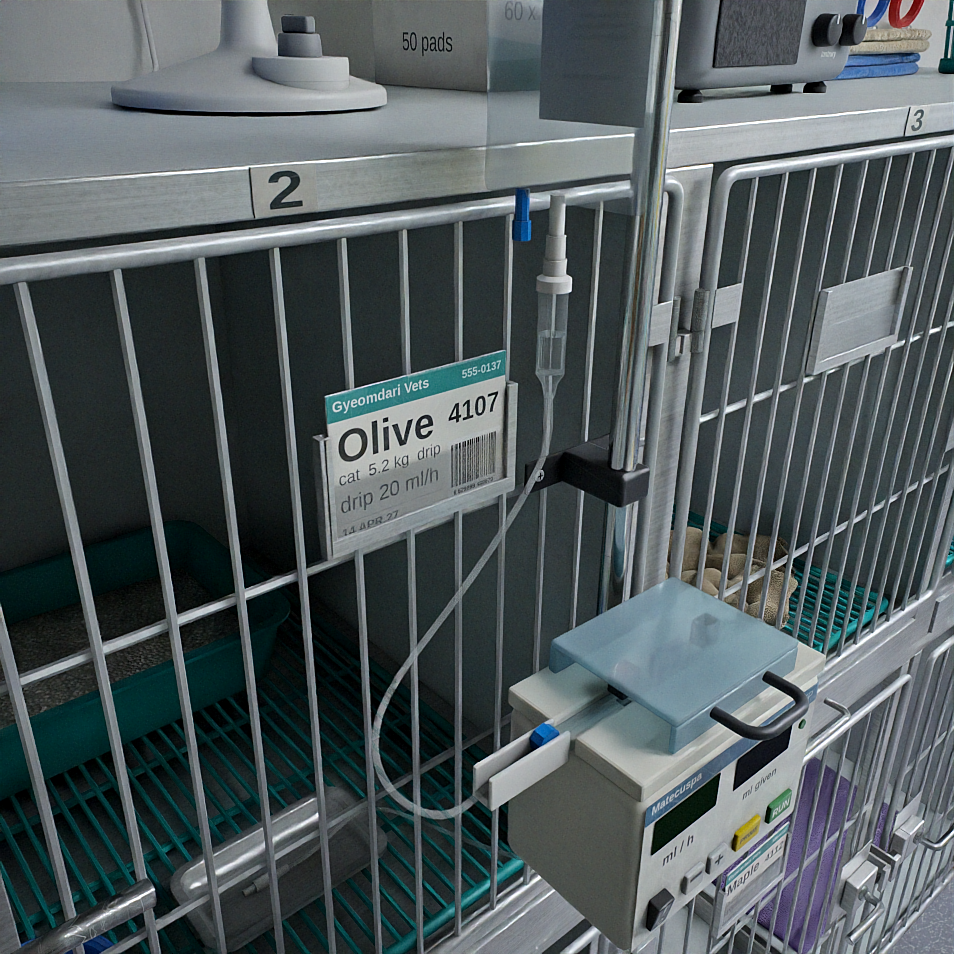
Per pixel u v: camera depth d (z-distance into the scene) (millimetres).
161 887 800
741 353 1320
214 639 1066
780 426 1304
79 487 1155
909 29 1257
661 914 507
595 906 518
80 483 1154
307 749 1039
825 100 835
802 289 1221
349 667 1083
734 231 1275
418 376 493
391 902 786
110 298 1102
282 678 1057
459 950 752
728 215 1275
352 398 470
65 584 1126
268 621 1000
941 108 799
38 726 868
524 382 784
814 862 1845
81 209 374
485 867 895
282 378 446
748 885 1081
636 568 709
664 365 638
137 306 1126
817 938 1353
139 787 904
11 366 1056
